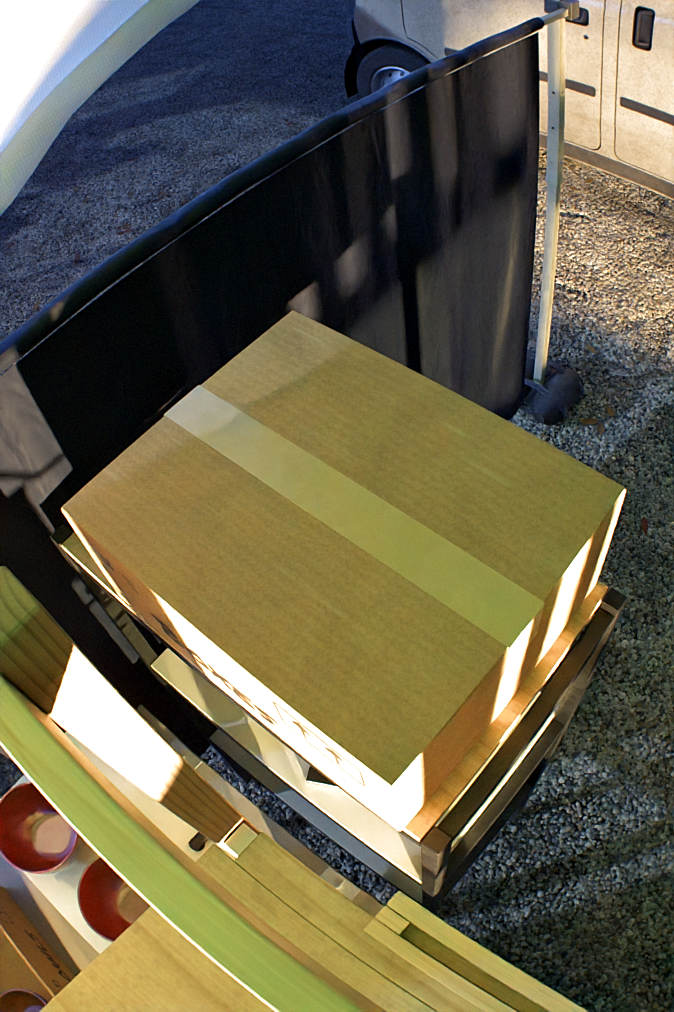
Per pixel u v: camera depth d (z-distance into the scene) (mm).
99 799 226
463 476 659
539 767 1232
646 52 2141
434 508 644
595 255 2721
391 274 1289
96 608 1116
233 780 1754
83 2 578
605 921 1421
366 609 597
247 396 747
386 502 653
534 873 1531
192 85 4193
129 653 1241
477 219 1422
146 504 685
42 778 231
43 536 955
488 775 680
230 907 203
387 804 575
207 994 434
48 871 727
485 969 414
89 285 800
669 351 2384
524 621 573
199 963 450
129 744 350
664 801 1563
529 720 706
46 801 818
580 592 707
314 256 1095
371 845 964
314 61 4233
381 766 522
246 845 516
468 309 1589
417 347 1496
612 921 1419
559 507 629
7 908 952
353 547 632
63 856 787
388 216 1194
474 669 556
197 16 5294
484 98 1220
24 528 920
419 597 597
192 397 756
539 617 594
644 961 1345
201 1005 429
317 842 1641
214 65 4386
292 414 726
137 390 954
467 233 1419
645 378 2330
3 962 938
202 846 795
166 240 849
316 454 694
